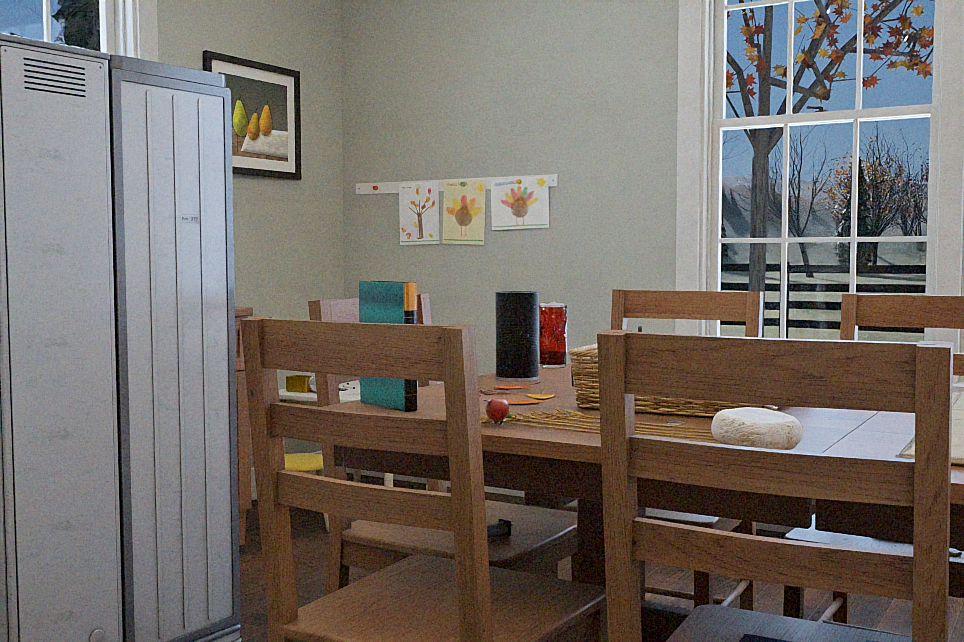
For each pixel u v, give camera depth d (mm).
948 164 3486
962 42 3443
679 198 3977
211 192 2345
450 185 4529
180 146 2266
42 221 1991
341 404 1955
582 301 4237
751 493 1469
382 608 1710
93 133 2079
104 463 2128
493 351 4471
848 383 1139
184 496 2307
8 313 1942
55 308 2021
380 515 1492
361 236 4806
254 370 1580
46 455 2016
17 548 1972
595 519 2016
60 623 2055
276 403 1590
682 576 3322
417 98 4599
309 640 1608
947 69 3471
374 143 4736
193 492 2331
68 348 2049
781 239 3868
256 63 4289
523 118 4329
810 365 1154
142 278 2194
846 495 1162
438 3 4513
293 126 4518
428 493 1460
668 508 1536
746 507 1474
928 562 1130
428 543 2094
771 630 1606
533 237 4337
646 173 4060
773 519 1455
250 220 4325
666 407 1815
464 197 4495
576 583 1837
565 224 4256
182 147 2271
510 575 1884
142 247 2191
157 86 2209
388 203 4715
